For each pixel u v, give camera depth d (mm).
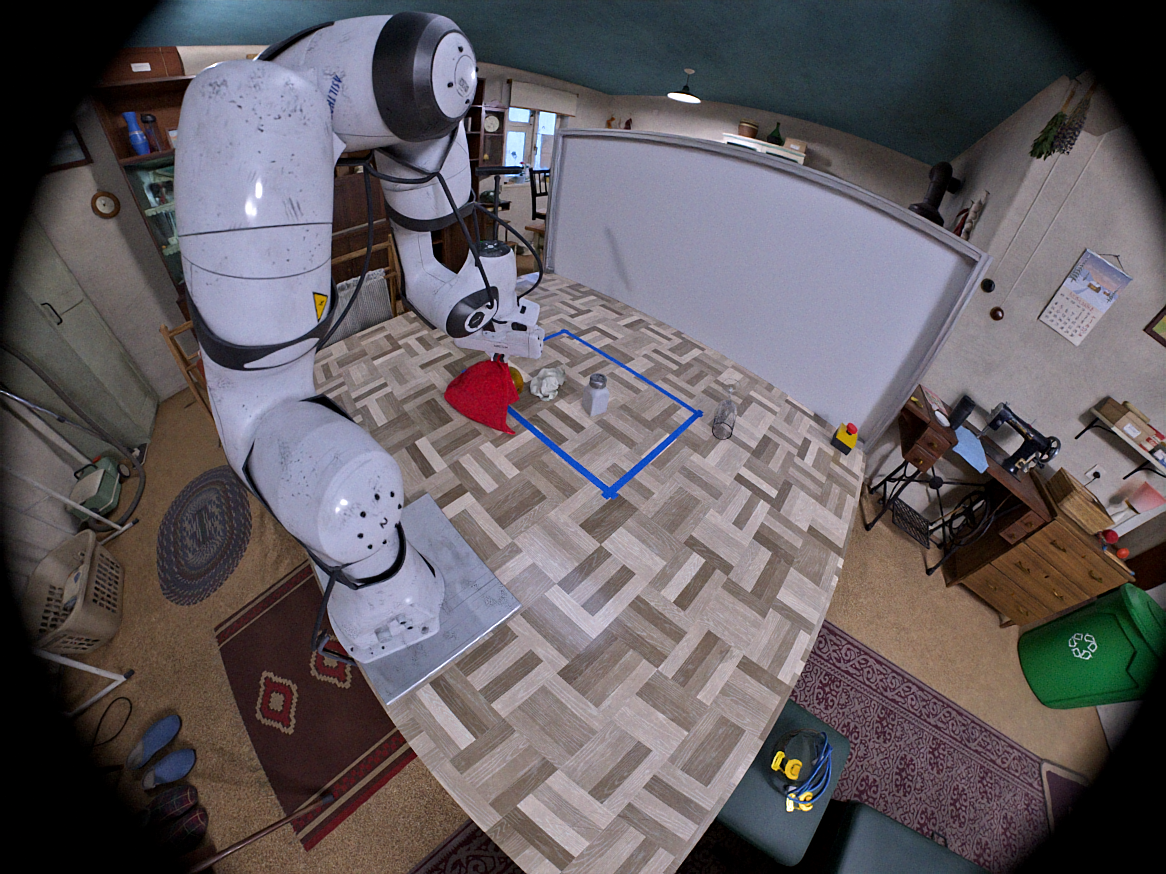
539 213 2705
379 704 716
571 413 829
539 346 703
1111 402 500
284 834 314
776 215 775
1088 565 536
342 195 1772
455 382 827
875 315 709
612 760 321
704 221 941
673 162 884
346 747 574
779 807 379
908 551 1387
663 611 510
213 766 351
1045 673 608
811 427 928
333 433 193
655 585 545
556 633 464
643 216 1075
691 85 2221
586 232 1278
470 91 161
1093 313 492
